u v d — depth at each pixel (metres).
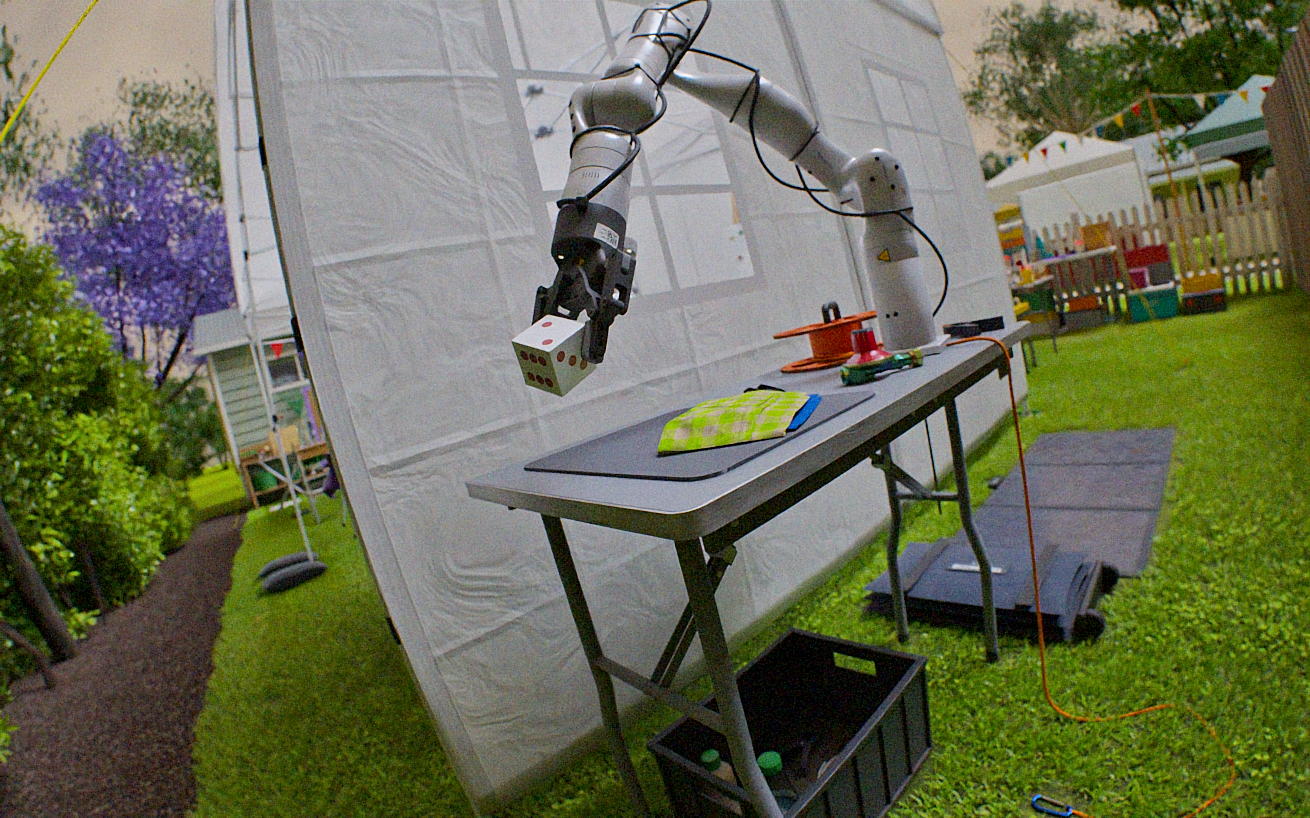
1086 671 0.920
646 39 0.716
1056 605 1.068
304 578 2.980
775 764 0.720
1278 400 1.735
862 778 0.745
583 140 0.591
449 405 0.922
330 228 0.815
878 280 0.886
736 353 1.344
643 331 1.178
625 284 0.522
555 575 1.017
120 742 1.390
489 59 0.996
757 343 1.390
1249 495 1.221
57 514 2.526
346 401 0.821
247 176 2.710
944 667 1.094
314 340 0.796
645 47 0.700
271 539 4.582
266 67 0.747
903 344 0.882
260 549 4.293
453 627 0.893
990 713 0.930
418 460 0.884
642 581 1.132
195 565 4.223
